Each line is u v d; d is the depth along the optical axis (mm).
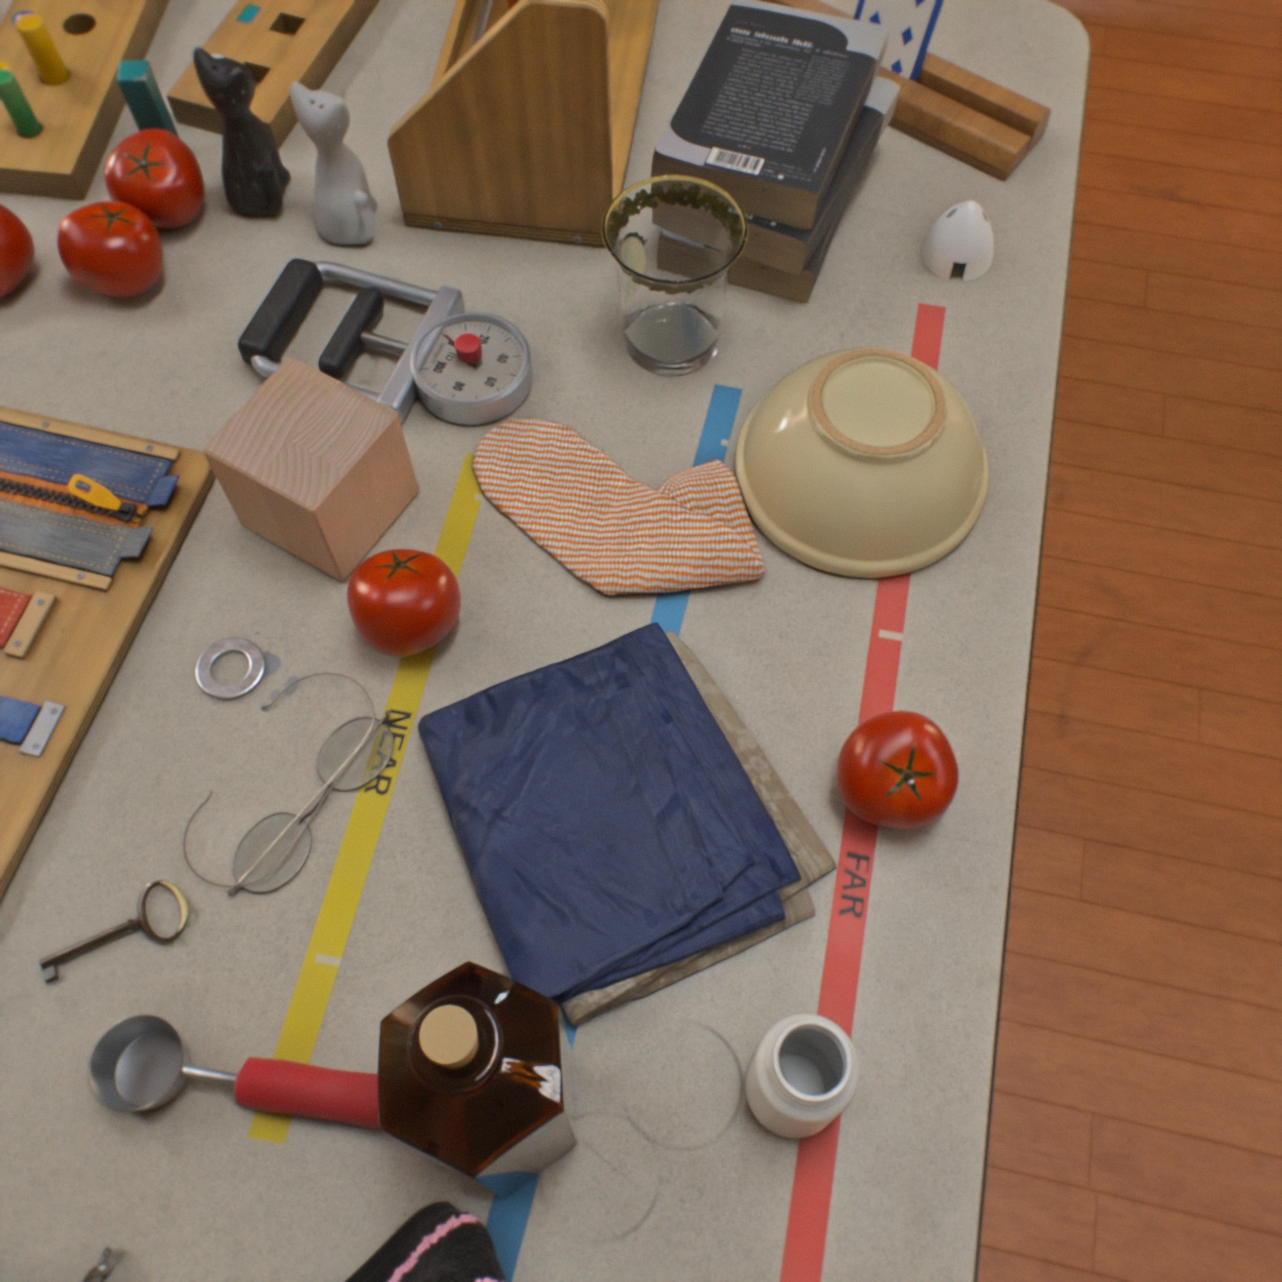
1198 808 1498
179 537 771
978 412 829
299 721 726
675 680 718
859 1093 635
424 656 745
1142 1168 1318
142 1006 653
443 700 733
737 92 836
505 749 691
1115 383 1787
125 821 698
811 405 740
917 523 744
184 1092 634
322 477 705
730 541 753
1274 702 1562
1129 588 1635
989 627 756
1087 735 1540
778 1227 607
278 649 747
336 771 712
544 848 667
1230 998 1397
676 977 656
